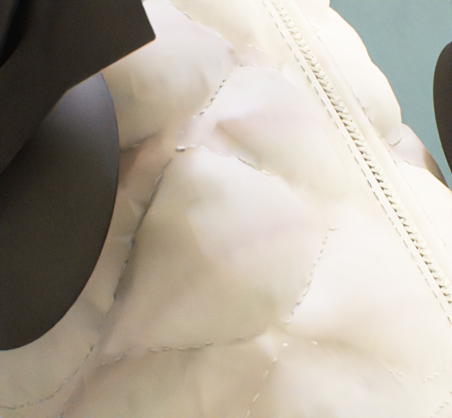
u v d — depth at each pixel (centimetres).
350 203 16.1
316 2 21.1
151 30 11.5
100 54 11.3
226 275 12.9
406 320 14.4
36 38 10.8
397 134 20.1
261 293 12.8
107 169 12.7
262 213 13.5
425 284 15.7
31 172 12.3
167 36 14.6
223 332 12.9
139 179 13.8
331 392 12.5
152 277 13.2
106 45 11.2
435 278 16.6
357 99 18.9
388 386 13.2
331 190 15.6
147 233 13.4
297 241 13.7
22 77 10.9
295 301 13.3
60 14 10.5
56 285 12.5
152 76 14.1
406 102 61.8
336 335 13.4
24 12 11.0
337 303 13.6
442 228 18.1
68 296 12.7
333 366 12.9
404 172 18.5
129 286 13.5
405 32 58.8
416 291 15.3
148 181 13.8
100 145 12.7
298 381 12.4
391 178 17.7
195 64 14.7
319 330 13.2
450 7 58.2
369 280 14.3
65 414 14.1
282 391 12.4
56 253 12.4
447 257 17.1
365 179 16.4
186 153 13.9
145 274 13.3
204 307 12.9
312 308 13.3
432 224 17.9
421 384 14.2
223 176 13.6
